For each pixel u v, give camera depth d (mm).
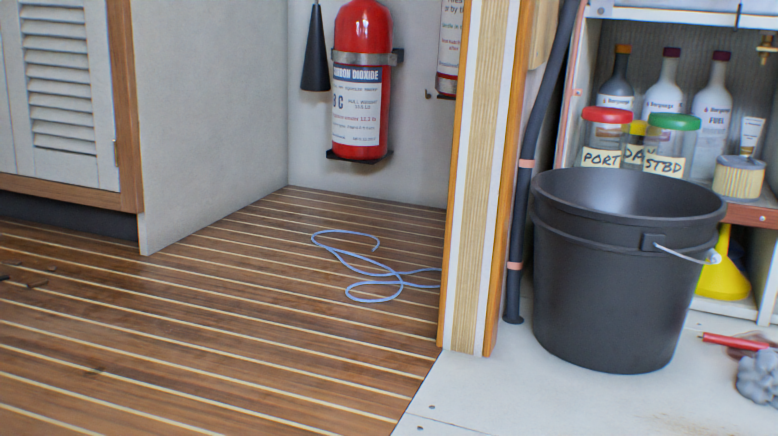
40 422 872
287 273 1328
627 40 1494
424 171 1734
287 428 883
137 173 1309
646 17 1140
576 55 1183
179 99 1390
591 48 1372
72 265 1318
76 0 1244
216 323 1131
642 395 995
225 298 1217
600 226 961
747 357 1039
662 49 1476
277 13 1690
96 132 1305
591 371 1049
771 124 1406
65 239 1437
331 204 1735
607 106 1441
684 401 986
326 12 1704
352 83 1576
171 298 1208
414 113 1700
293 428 884
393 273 1333
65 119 1326
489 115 958
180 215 1452
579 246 989
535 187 1050
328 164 1820
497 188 984
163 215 1400
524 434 896
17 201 1520
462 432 893
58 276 1270
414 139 1719
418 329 1143
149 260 1356
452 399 960
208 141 1504
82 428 865
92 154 1329
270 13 1660
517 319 1184
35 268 1298
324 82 1653
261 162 1726
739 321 1232
